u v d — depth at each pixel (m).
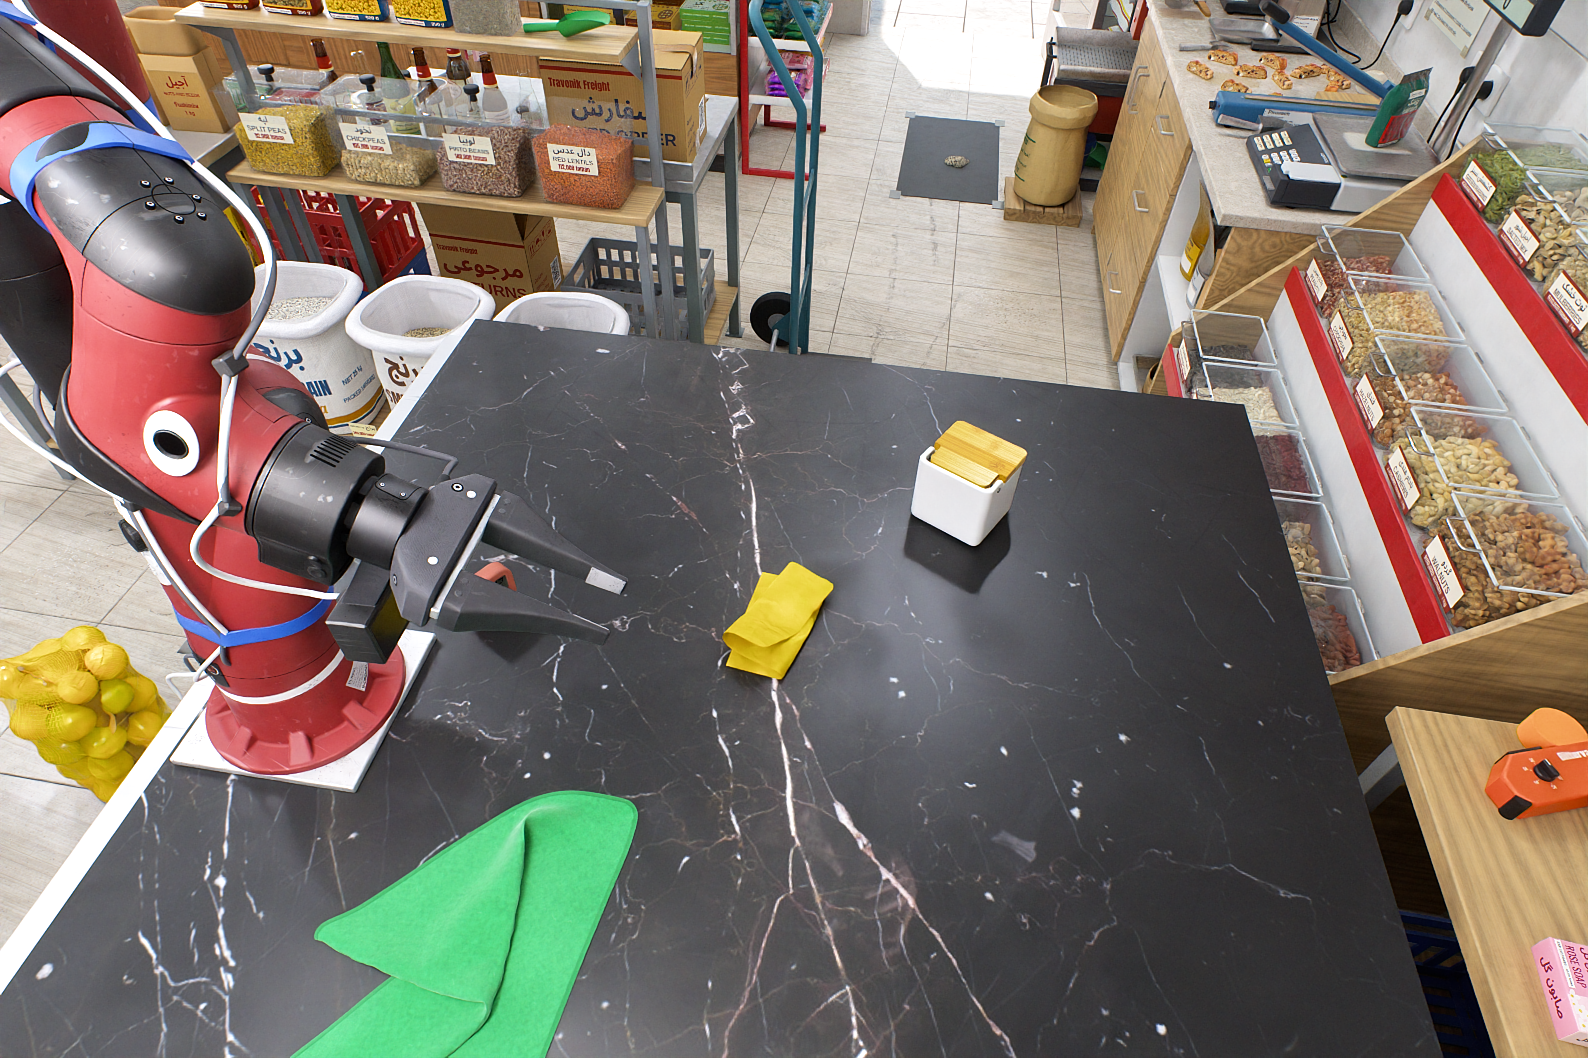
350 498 0.574
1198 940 0.880
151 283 0.478
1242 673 1.099
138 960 0.842
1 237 0.586
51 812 1.891
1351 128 2.096
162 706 1.914
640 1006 0.827
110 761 1.772
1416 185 1.831
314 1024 0.809
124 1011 0.812
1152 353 2.866
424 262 3.031
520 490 1.282
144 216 0.476
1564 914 0.971
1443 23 2.272
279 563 0.610
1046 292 3.384
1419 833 1.620
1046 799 0.978
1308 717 1.059
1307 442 1.811
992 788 0.985
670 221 3.676
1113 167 3.335
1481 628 1.250
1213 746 1.029
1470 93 1.907
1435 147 1.996
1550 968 0.912
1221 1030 0.826
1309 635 1.142
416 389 1.437
